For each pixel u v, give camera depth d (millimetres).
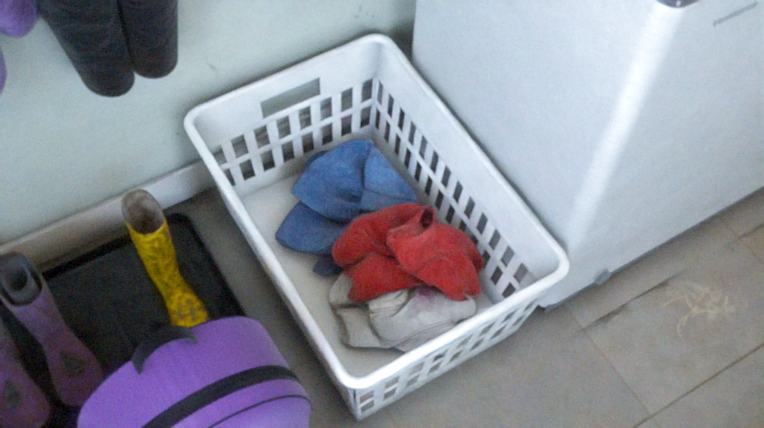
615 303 1691
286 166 1786
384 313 1547
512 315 1519
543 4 1212
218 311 1644
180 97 1563
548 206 1445
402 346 1578
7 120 1390
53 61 1351
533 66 1302
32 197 1553
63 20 1187
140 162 1638
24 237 1613
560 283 1562
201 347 1163
